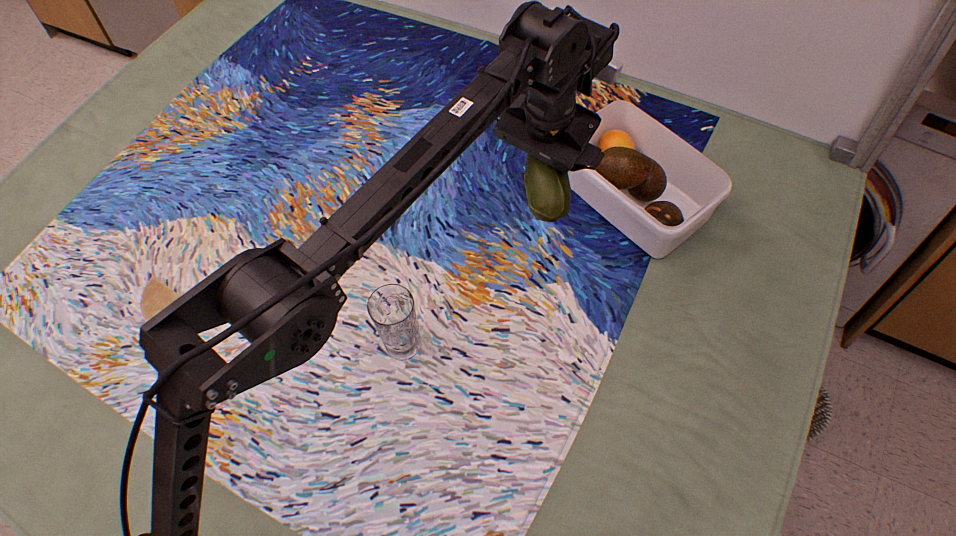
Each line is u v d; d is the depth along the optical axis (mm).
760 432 881
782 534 1489
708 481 846
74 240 1101
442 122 579
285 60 1355
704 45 1151
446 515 831
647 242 1025
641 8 1155
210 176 1174
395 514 833
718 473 852
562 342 968
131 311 1015
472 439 888
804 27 1023
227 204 1135
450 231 1087
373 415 911
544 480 854
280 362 487
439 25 1405
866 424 1632
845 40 1002
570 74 678
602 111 1099
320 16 1440
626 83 1284
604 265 1042
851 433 1621
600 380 932
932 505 1502
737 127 1211
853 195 1113
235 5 1485
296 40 1393
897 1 906
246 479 861
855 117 1105
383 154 1187
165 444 480
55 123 2377
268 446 887
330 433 897
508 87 588
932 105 1058
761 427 885
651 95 1262
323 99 1280
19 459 875
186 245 1086
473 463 870
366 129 1228
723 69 1172
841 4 958
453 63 1329
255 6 1477
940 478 1539
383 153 1188
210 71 1346
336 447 885
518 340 972
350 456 878
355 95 1283
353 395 928
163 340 449
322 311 499
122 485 516
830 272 1024
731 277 1024
